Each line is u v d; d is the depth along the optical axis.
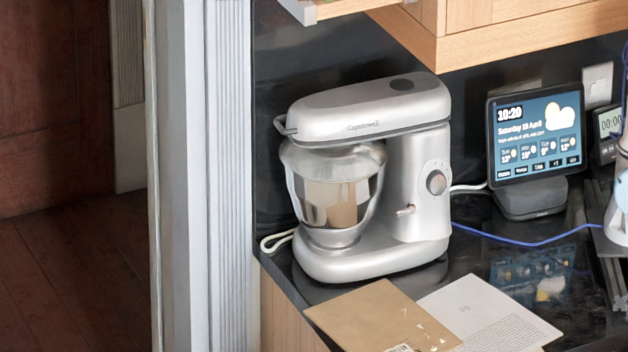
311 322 3.908
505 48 3.874
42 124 5.737
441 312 3.886
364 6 3.784
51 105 5.731
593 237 4.068
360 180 3.880
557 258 4.072
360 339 3.794
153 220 4.298
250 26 3.978
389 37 4.128
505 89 4.309
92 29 5.704
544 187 4.213
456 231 4.167
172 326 4.321
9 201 5.755
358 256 3.968
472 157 4.337
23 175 5.750
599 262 4.058
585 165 4.247
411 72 4.184
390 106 3.918
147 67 4.181
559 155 4.219
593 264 4.051
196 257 4.093
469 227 4.182
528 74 4.337
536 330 3.831
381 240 4.022
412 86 3.973
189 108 3.969
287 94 4.052
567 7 3.918
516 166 4.186
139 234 5.703
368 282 3.986
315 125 3.873
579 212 4.241
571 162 4.232
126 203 5.863
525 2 3.862
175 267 4.180
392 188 4.057
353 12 4.064
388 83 3.989
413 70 4.185
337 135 3.887
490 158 4.161
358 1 3.774
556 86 4.187
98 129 5.819
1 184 5.725
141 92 5.842
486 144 4.161
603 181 4.363
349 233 3.951
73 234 5.701
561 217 4.221
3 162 5.705
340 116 3.883
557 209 4.227
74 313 5.330
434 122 3.961
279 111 4.056
